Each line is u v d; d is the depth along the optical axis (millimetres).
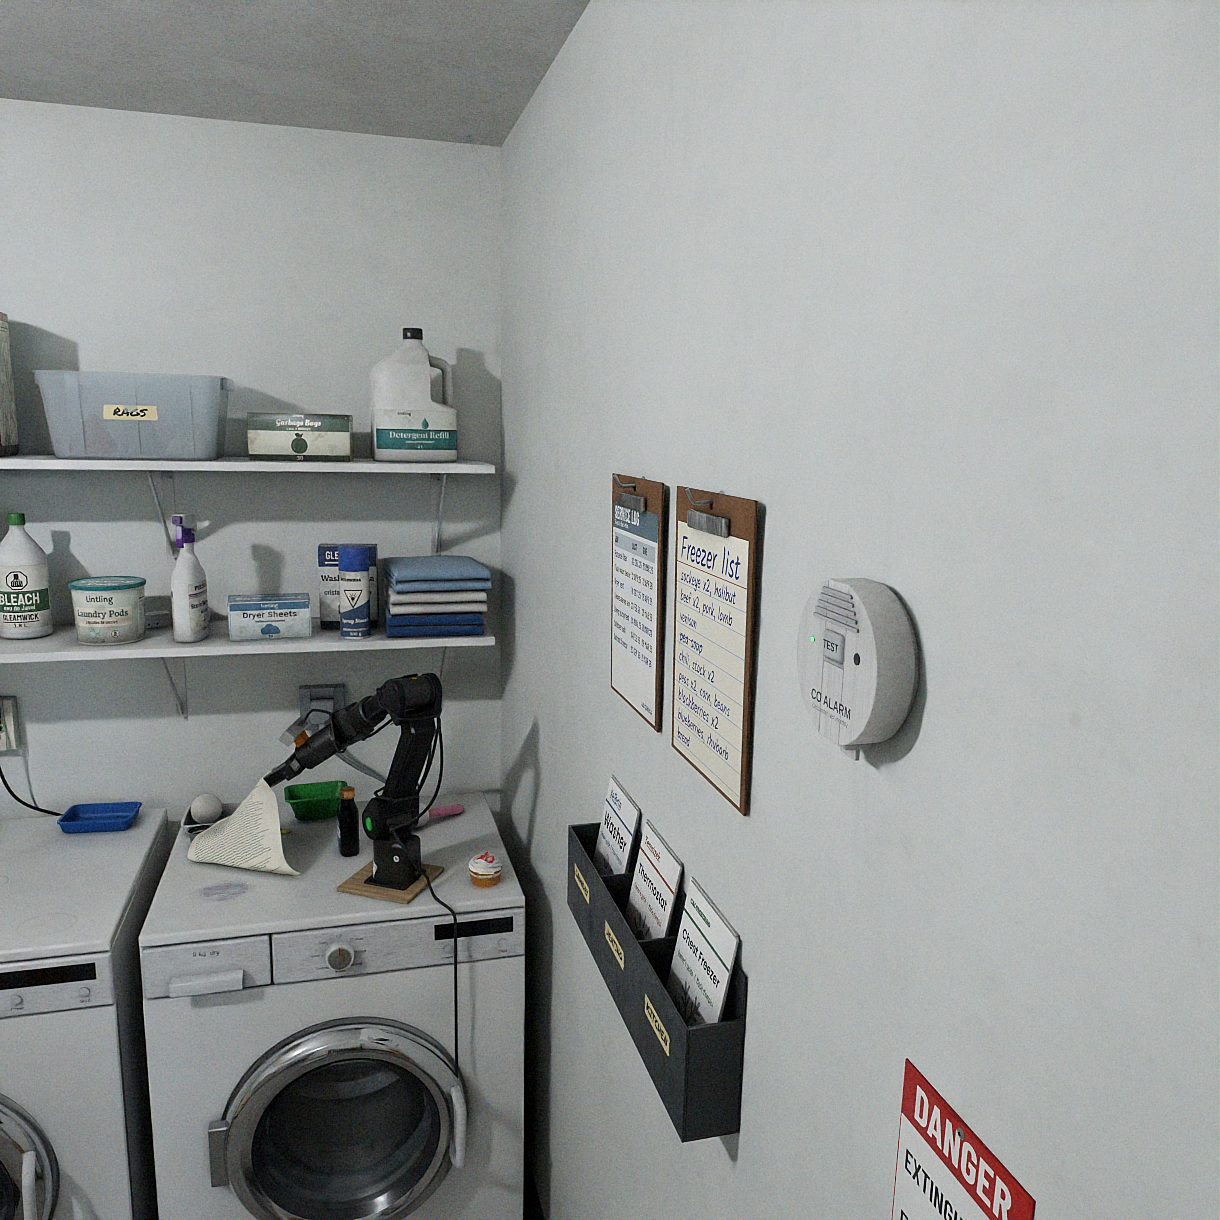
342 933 1818
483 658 2515
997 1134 624
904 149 693
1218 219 450
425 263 2302
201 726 2363
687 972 1118
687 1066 1010
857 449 767
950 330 647
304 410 2292
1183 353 471
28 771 2279
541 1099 2146
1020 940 597
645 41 1244
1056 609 559
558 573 1828
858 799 781
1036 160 564
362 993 1854
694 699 1112
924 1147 700
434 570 2178
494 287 2353
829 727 744
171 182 2134
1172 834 485
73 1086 1743
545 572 1943
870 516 751
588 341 1565
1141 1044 508
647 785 1326
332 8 1545
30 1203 1671
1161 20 477
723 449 1032
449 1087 1890
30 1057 1714
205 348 2212
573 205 1635
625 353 1369
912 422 693
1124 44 500
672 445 1189
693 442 1118
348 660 2426
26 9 1576
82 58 1788
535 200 1934
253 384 2252
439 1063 1883
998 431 603
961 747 649
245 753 2402
